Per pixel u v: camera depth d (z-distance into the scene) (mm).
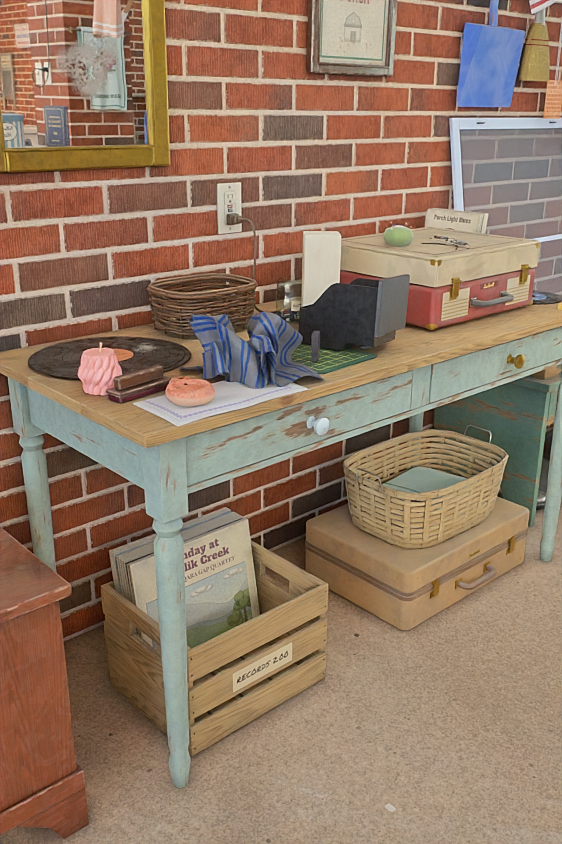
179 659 1455
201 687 1591
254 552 1926
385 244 1938
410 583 1988
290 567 1835
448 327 1872
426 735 1696
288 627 1720
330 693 1818
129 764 1617
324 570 2206
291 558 2367
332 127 2123
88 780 1578
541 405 2420
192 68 1806
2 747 1318
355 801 1533
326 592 1775
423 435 2389
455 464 2388
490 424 2573
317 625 1785
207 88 1845
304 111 2051
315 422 1501
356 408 1607
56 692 1361
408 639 2005
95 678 1862
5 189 1607
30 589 1283
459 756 1641
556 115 2688
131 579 1709
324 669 1845
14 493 1793
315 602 1759
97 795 1544
